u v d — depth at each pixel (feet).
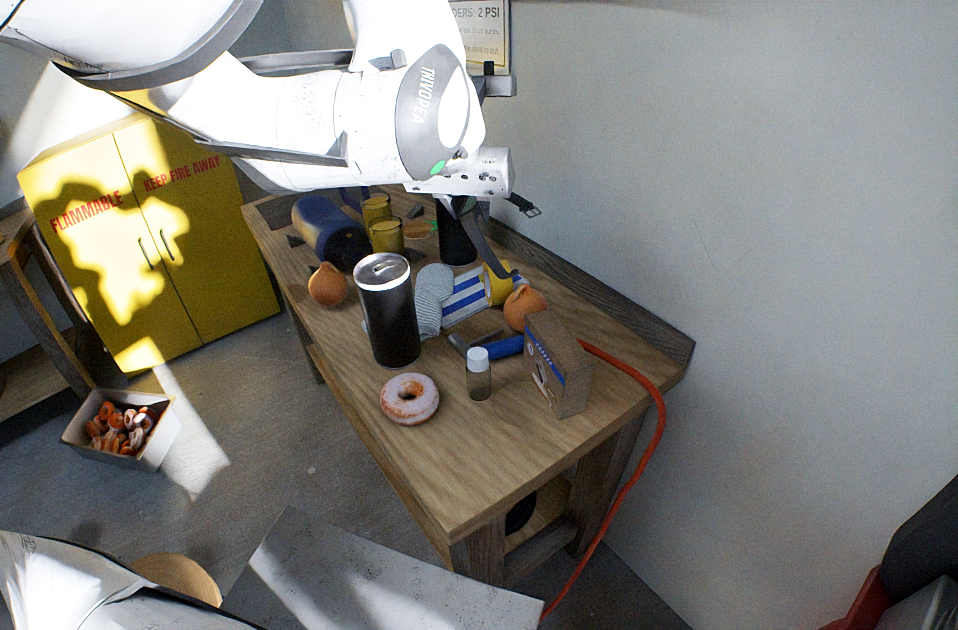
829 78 1.220
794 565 2.192
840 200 1.396
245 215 4.198
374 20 0.879
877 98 1.103
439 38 0.984
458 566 2.707
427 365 2.476
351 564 1.752
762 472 2.228
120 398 5.249
